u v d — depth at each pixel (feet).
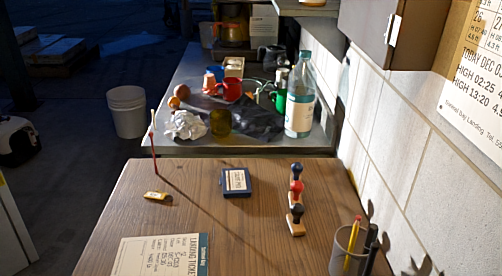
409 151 2.194
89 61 14.960
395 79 2.390
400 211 2.317
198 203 2.982
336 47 3.527
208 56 6.579
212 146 3.801
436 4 1.747
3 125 7.863
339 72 3.719
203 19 19.833
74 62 13.561
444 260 1.821
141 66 14.602
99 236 2.636
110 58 15.437
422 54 1.881
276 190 3.157
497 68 1.428
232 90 4.720
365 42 2.183
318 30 3.432
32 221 6.706
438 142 1.875
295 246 2.592
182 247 2.556
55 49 13.299
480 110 1.529
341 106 3.647
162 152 3.815
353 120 3.265
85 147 9.037
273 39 6.086
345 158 3.510
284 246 2.590
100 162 8.465
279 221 2.815
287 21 6.666
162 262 2.436
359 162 3.103
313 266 2.438
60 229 6.542
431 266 1.944
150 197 3.015
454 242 1.736
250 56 6.231
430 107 1.954
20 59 10.338
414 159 2.132
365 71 2.956
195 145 3.798
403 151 2.274
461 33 1.658
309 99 3.714
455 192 1.728
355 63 3.209
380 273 2.400
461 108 1.659
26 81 10.631
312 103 3.778
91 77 13.378
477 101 1.548
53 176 7.945
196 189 3.145
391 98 2.453
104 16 23.080
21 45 13.487
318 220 2.835
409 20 1.784
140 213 2.861
